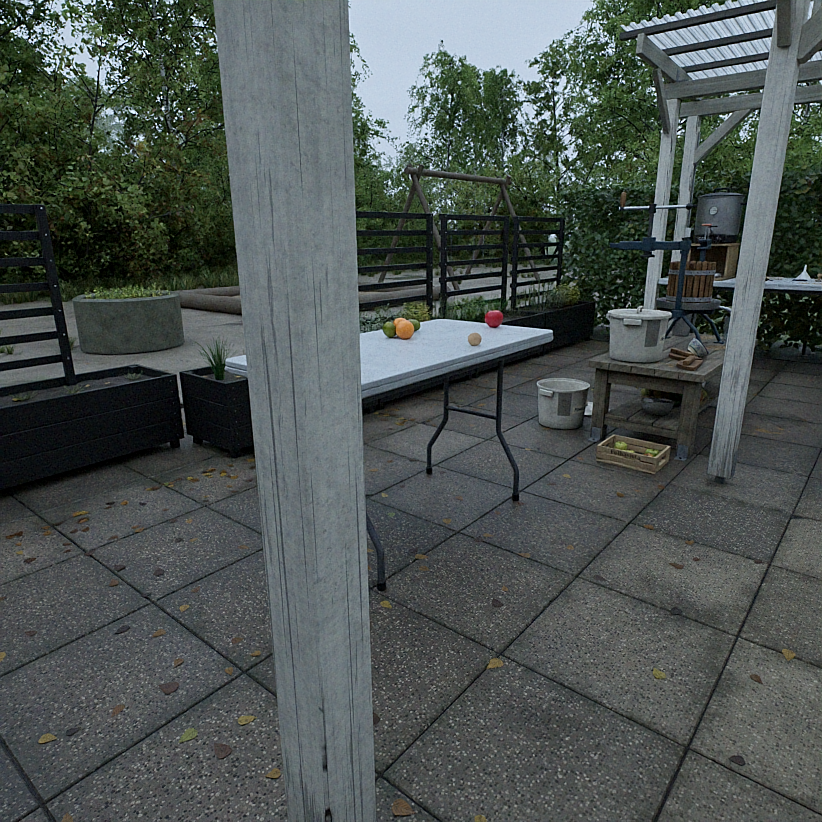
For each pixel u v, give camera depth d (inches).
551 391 136.41
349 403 26.50
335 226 24.02
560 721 55.89
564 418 137.69
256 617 71.53
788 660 63.48
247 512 98.74
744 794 48.48
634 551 85.57
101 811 47.55
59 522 95.70
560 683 60.79
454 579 79.03
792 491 104.84
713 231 197.25
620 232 242.66
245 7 21.10
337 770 30.70
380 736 54.42
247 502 102.44
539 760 51.77
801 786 49.15
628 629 68.78
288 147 21.61
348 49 22.93
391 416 150.69
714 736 54.10
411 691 59.75
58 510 100.04
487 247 209.25
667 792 48.95
